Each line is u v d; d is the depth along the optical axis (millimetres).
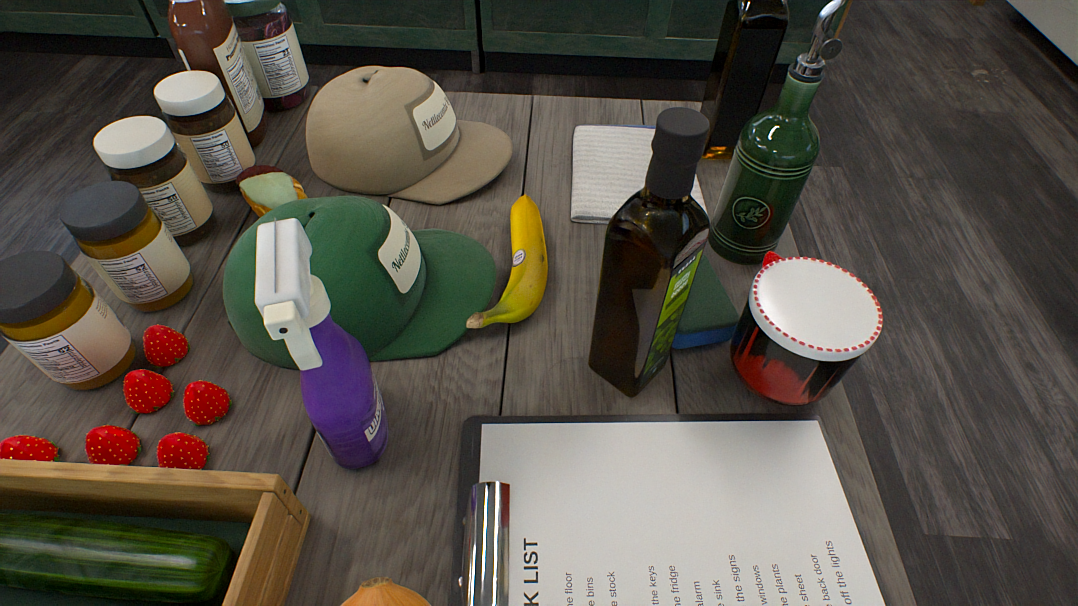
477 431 510
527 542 449
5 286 458
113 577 385
